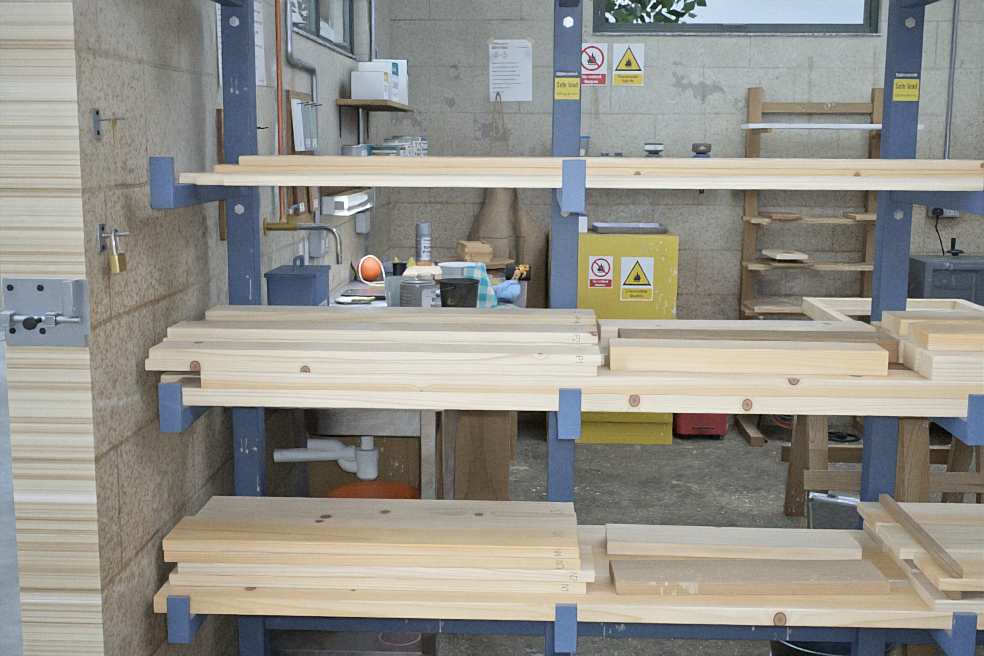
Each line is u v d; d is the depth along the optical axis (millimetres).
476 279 3724
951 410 2073
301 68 3613
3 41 1839
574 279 2552
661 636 2690
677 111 5774
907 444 3105
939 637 2162
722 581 2209
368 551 2230
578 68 2481
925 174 2239
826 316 4073
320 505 2529
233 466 2847
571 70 2482
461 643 3363
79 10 1854
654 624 2686
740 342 2193
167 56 2299
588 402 2098
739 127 5774
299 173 2192
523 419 6051
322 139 3984
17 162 1868
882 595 2216
